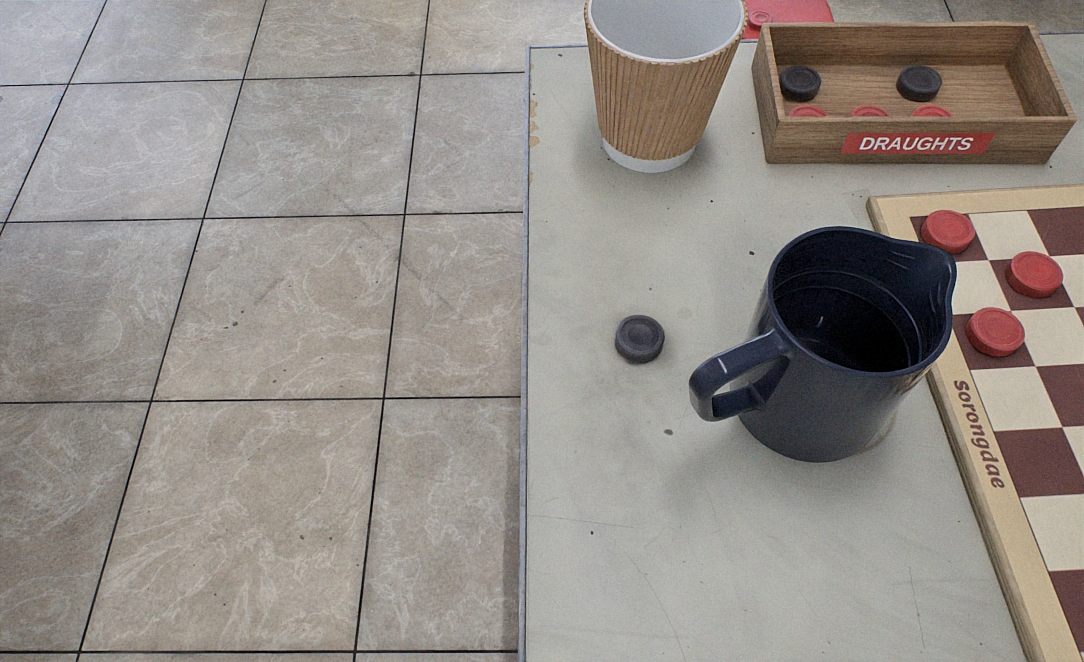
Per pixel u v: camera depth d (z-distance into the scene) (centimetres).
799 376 38.4
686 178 57.0
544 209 55.9
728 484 44.8
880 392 37.3
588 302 51.6
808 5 104.1
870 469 45.0
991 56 60.6
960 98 59.6
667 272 52.7
